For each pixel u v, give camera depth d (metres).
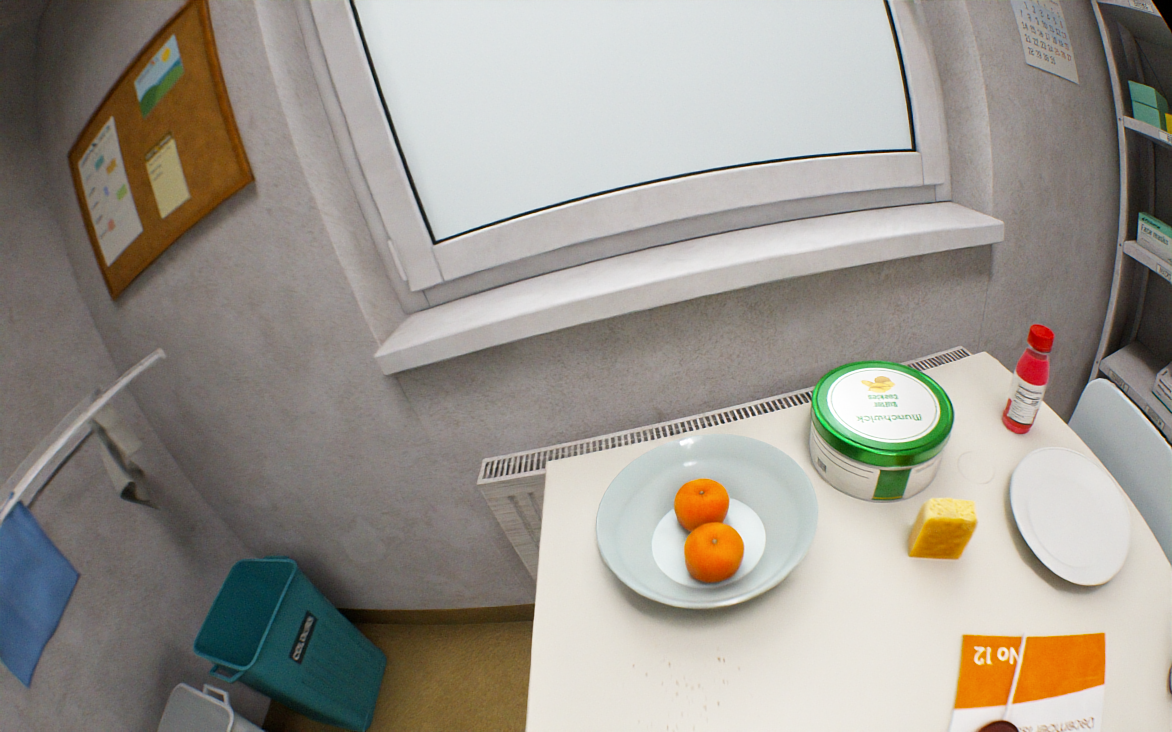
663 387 0.741
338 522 0.972
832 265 0.572
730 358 0.708
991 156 0.458
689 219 0.710
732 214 0.700
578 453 0.737
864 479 0.401
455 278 0.758
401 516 0.941
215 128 0.470
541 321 0.637
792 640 0.319
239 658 0.819
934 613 0.272
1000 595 0.242
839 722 0.235
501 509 0.771
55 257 0.508
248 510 0.985
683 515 0.445
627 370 0.725
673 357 0.710
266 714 0.869
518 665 1.059
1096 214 0.433
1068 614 0.170
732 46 0.540
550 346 0.704
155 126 0.441
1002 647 0.199
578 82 0.592
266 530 1.027
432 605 1.166
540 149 0.655
